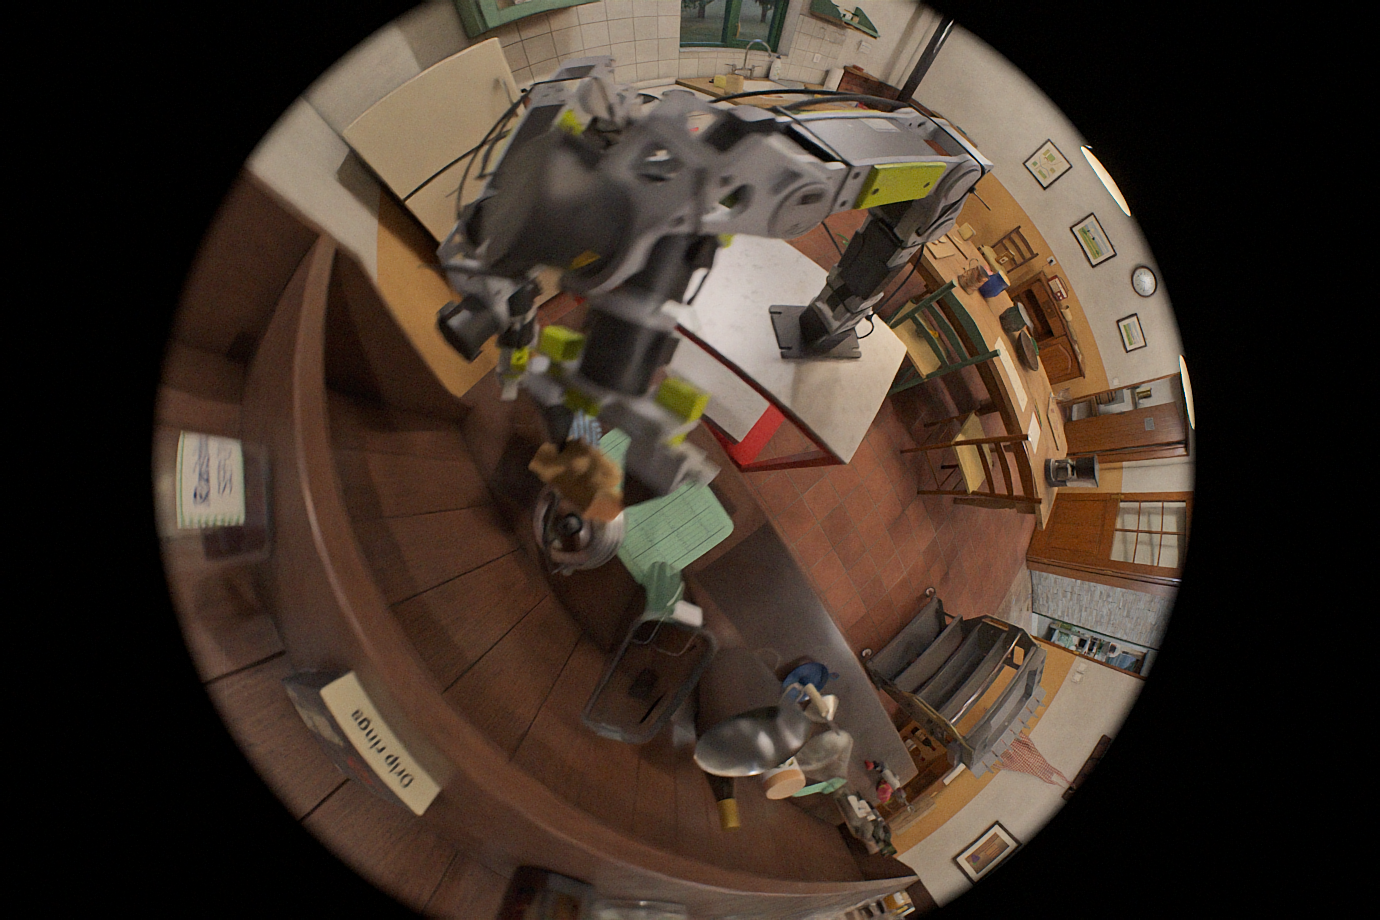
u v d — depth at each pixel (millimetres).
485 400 525
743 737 367
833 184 90
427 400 393
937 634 1237
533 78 420
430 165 377
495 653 271
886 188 88
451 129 310
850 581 1390
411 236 672
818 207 97
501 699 222
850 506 1422
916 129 68
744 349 504
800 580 509
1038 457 696
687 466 176
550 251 87
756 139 57
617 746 300
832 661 494
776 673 492
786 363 504
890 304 1536
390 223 504
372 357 236
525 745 193
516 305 270
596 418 525
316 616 53
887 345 514
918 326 896
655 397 201
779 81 716
